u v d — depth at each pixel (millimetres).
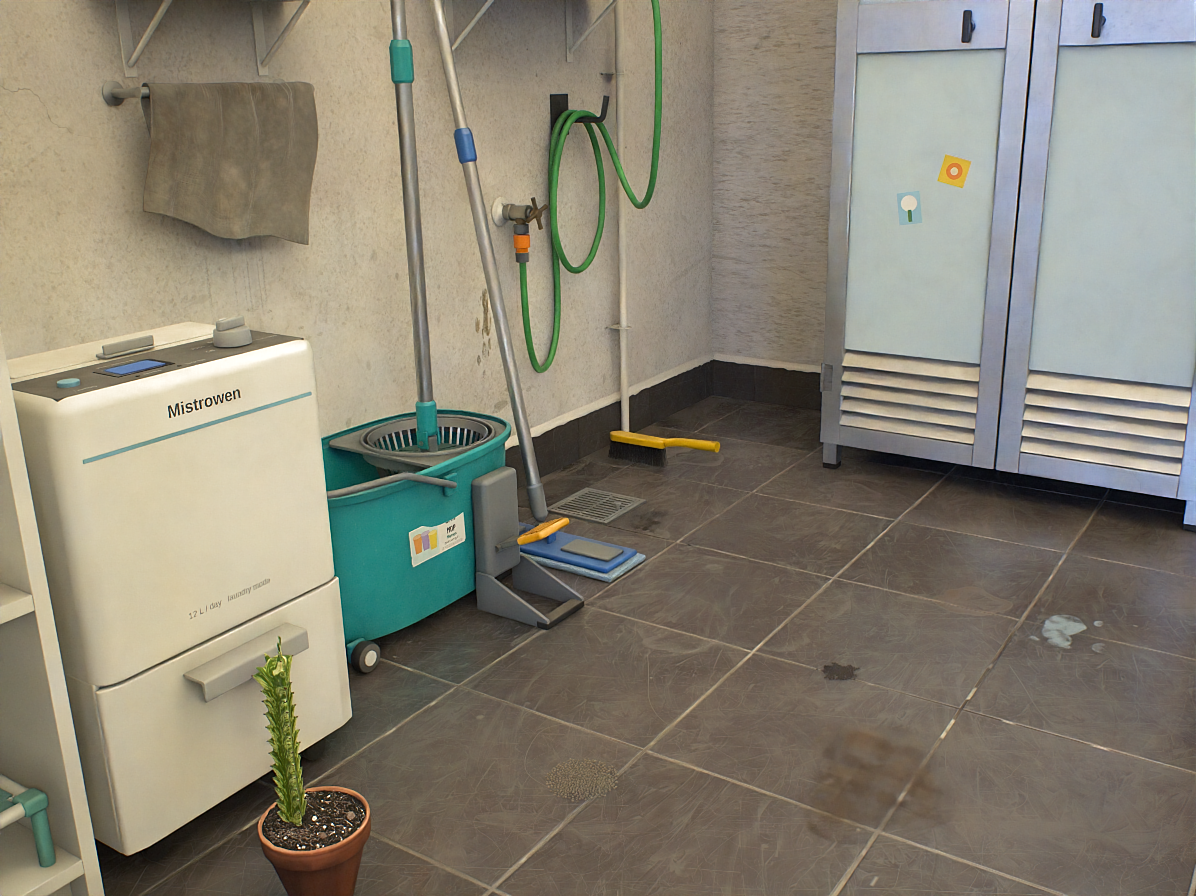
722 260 2881
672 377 2798
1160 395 1990
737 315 2899
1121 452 2058
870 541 2026
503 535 1786
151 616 1141
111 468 1079
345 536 1575
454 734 1453
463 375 2147
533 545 1991
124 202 1511
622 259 2475
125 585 1111
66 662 1131
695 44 2669
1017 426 2136
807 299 2780
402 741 1440
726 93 2756
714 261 2895
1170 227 1913
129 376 1112
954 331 2163
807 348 2814
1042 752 1385
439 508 1688
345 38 1784
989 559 1939
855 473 2375
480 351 2179
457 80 1857
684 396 2864
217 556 1199
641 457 2451
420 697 1543
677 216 2720
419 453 1723
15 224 1394
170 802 1196
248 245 1689
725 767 1370
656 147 2135
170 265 1584
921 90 2081
